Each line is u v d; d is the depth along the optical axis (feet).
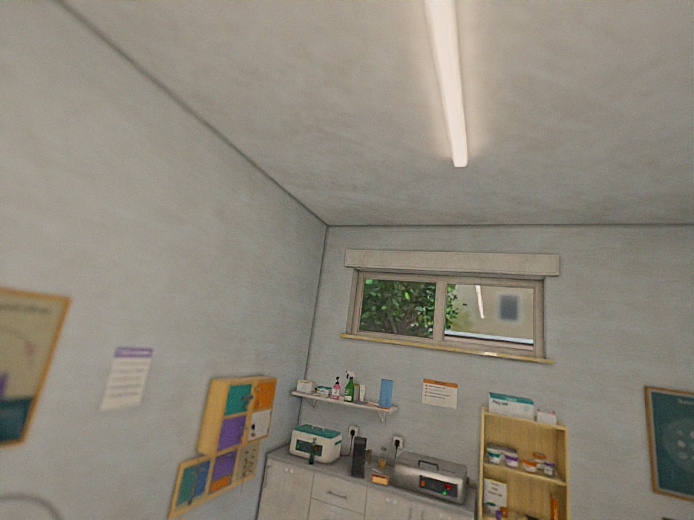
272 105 6.685
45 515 5.101
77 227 5.328
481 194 9.179
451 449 9.953
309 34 5.025
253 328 9.315
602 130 6.229
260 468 9.823
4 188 4.546
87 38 5.398
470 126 6.550
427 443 10.201
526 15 4.368
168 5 4.879
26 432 4.799
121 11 5.084
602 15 4.264
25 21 4.711
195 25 5.139
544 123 6.227
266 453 10.064
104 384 5.775
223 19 4.975
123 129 5.931
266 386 9.093
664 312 9.097
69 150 5.204
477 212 10.336
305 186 10.080
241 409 8.203
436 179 8.692
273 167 9.178
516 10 4.322
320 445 9.890
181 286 7.116
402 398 10.753
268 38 5.186
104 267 5.708
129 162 6.041
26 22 4.721
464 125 6.543
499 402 8.934
